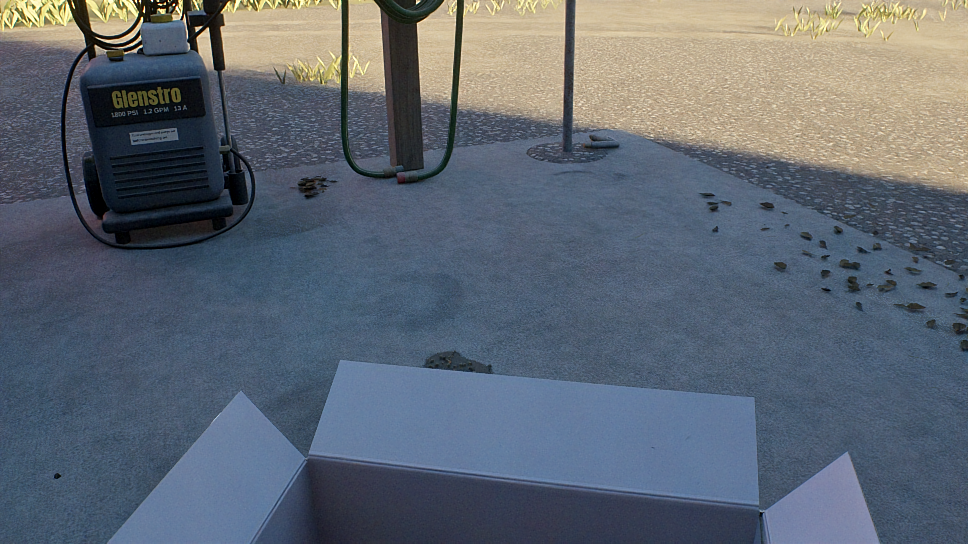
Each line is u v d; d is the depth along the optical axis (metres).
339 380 0.945
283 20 6.921
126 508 1.032
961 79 3.911
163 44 1.887
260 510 0.790
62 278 1.739
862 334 1.441
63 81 4.266
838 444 1.137
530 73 4.131
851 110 3.243
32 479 1.088
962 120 3.072
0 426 1.208
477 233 1.952
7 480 1.085
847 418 1.196
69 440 1.174
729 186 2.270
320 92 3.752
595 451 0.849
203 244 1.916
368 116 3.245
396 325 1.508
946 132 2.892
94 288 1.687
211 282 1.706
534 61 4.500
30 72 4.613
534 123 3.078
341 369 0.955
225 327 1.511
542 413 0.886
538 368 1.353
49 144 2.940
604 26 6.048
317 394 1.288
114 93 1.784
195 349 1.432
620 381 1.310
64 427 1.206
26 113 3.493
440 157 2.601
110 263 1.815
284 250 1.870
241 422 0.836
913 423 1.179
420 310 1.566
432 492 0.866
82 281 1.722
